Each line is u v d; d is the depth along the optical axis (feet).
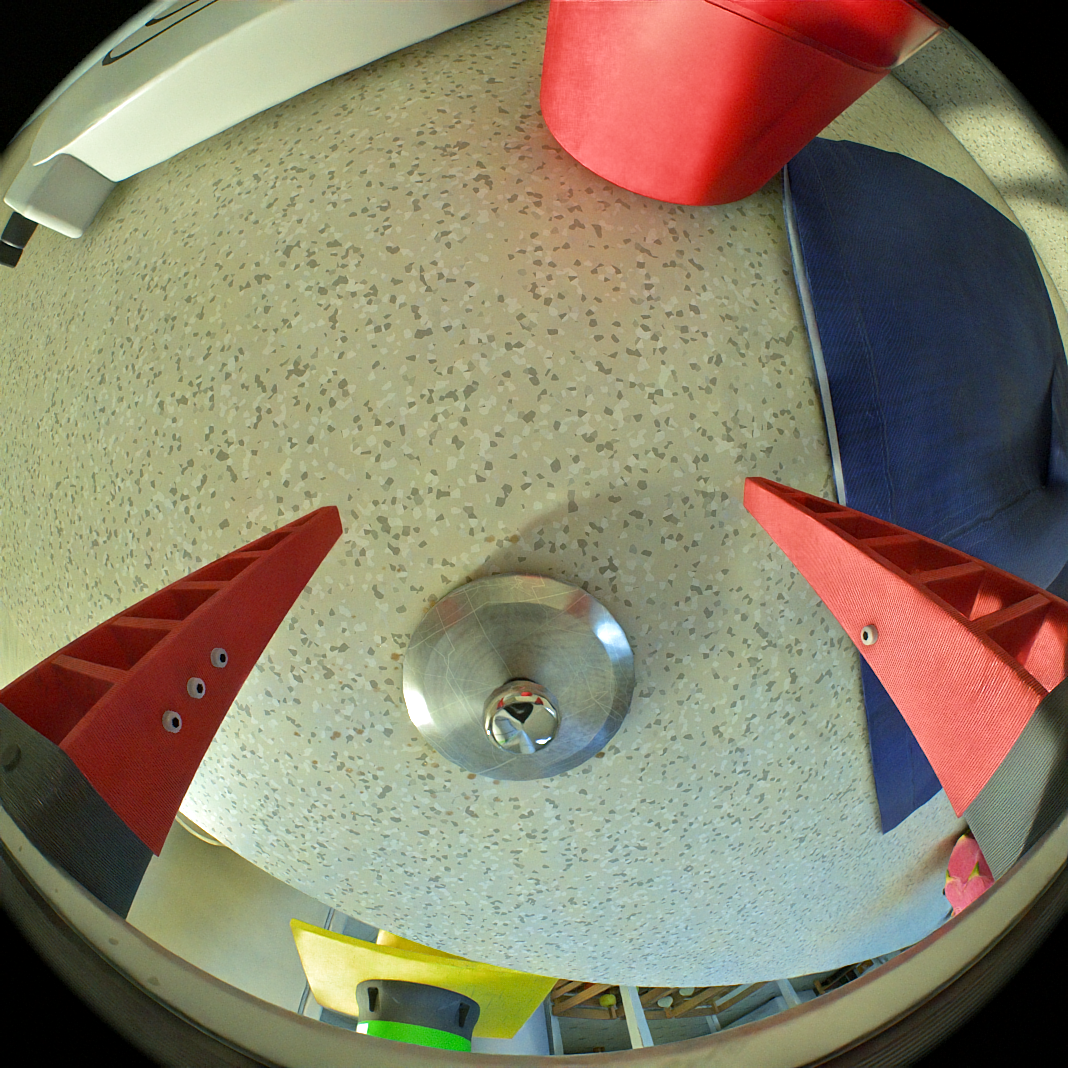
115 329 0.354
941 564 0.170
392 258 0.378
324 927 3.005
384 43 0.272
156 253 0.346
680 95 0.201
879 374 0.408
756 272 0.400
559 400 0.406
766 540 0.436
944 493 0.432
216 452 0.389
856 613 0.183
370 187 0.364
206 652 0.166
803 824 0.499
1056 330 0.429
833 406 0.410
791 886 0.524
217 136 0.324
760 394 0.417
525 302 0.393
